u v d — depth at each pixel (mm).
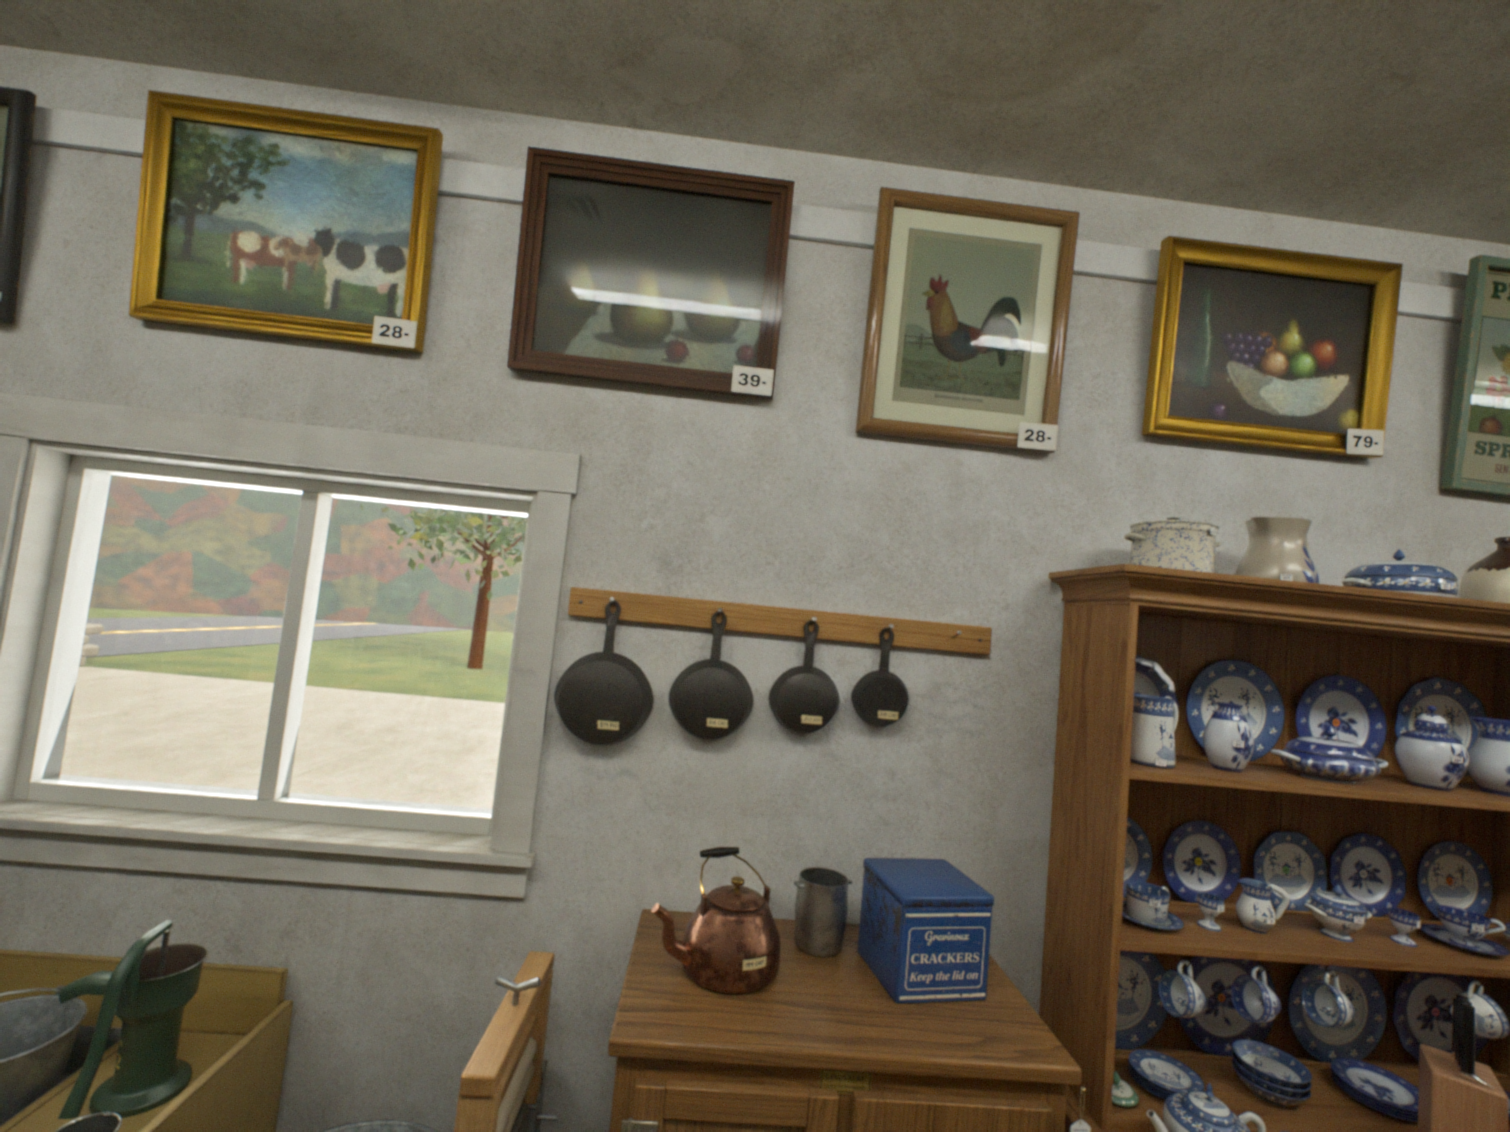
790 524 1669
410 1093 1528
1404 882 1640
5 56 1634
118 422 1569
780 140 1707
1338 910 1466
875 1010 1238
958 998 1292
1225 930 1468
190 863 1519
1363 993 1623
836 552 1671
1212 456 1747
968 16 1315
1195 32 1303
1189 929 1454
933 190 1752
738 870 1604
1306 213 1792
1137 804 1639
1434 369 1801
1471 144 1510
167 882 1528
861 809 1631
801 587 1660
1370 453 1727
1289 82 1394
